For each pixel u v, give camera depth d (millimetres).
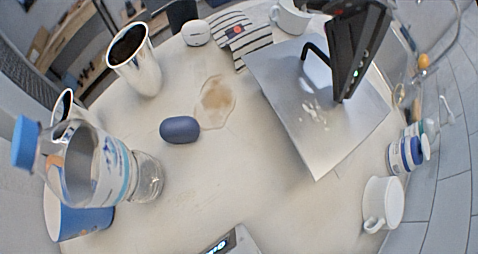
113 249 171
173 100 251
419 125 190
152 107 246
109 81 1284
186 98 253
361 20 89
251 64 210
